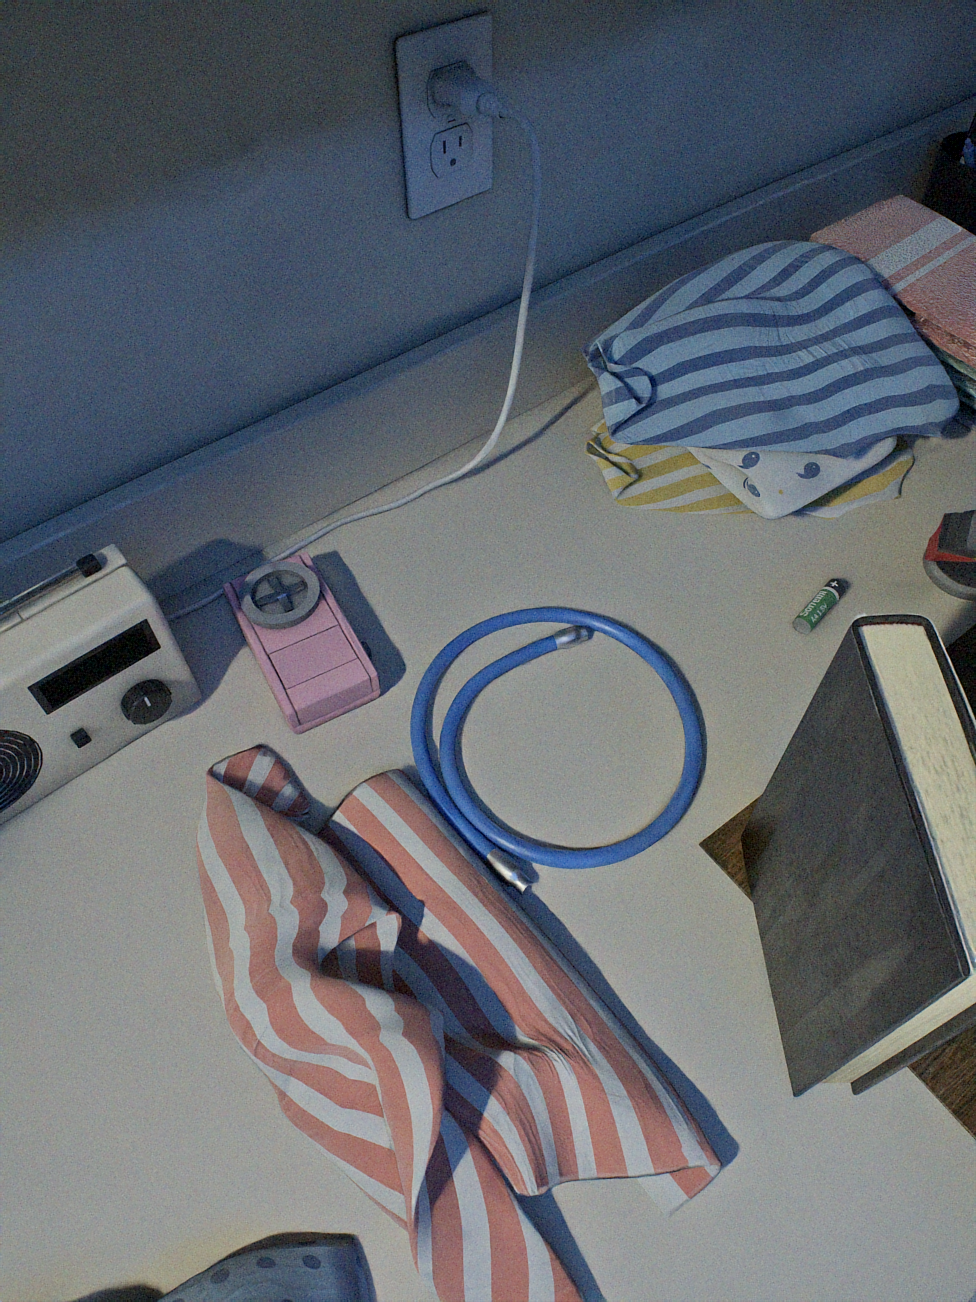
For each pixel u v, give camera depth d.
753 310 0.702
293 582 0.652
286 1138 0.475
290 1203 0.457
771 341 0.701
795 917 0.467
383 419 0.700
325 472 0.699
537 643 0.642
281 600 0.638
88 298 0.521
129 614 0.538
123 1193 0.460
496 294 0.715
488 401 0.761
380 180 0.586
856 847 0.389
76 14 0.422
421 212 0.615
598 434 0.763
